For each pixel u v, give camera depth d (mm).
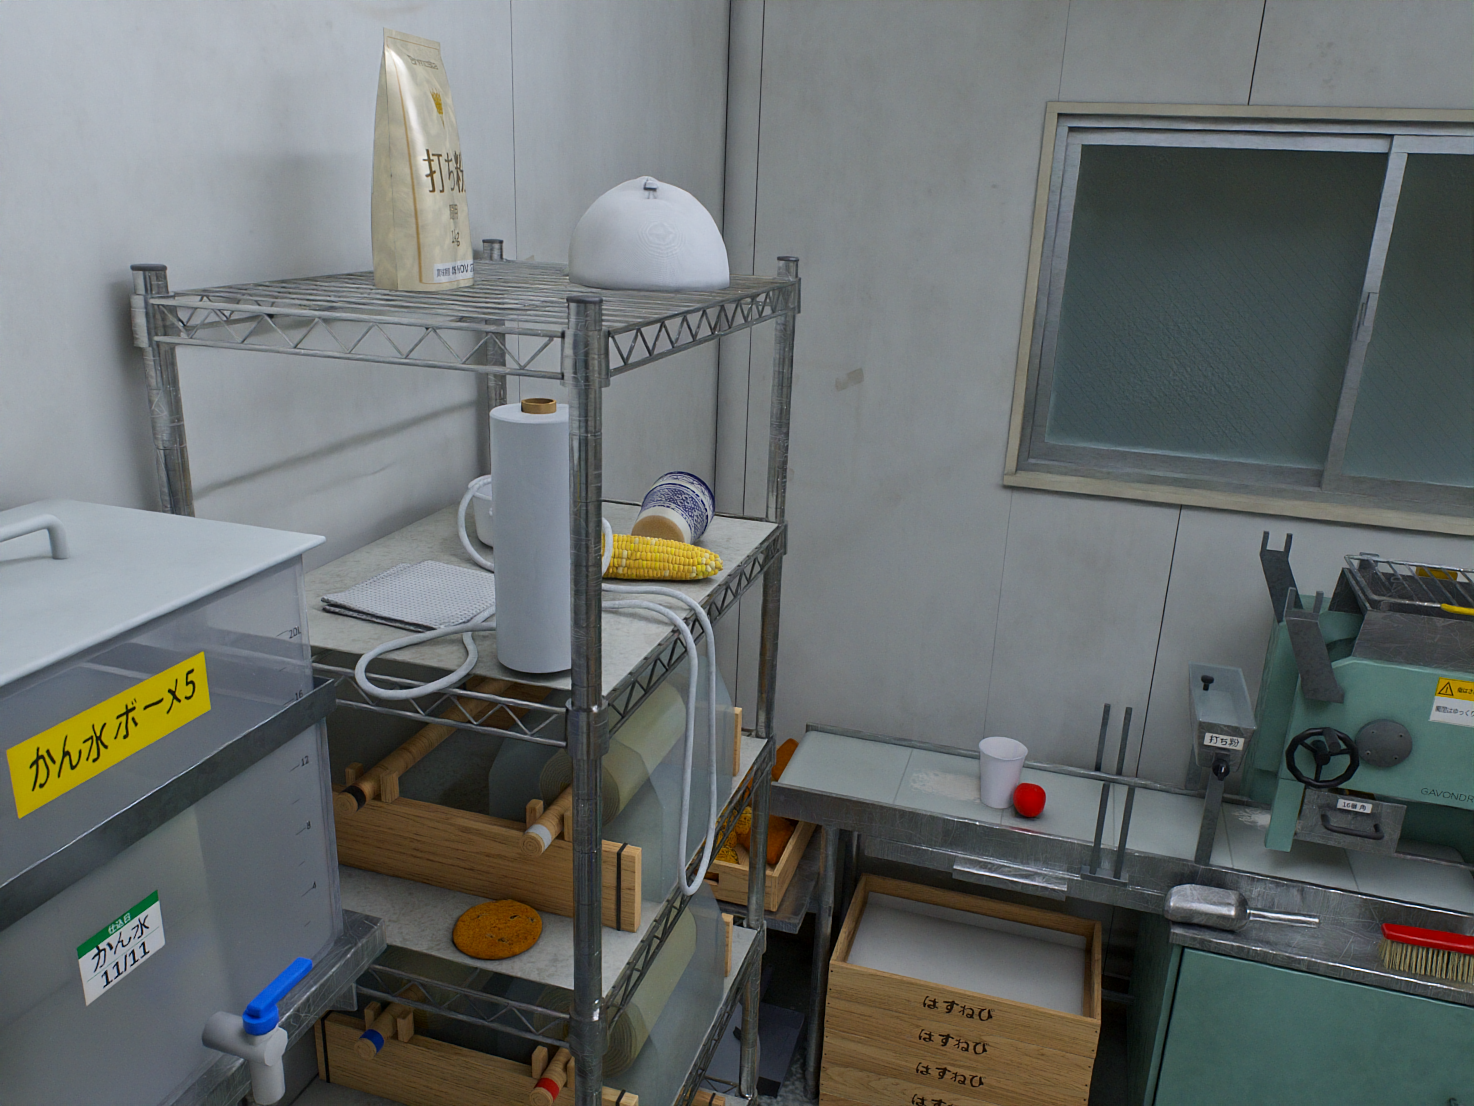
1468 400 2121
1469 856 2080
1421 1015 1819
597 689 911
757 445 2504
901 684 2568
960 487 2397
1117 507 2312
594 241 1150
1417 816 2087
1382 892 1938
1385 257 2087
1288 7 1979
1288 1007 1882
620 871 1099
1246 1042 1923
